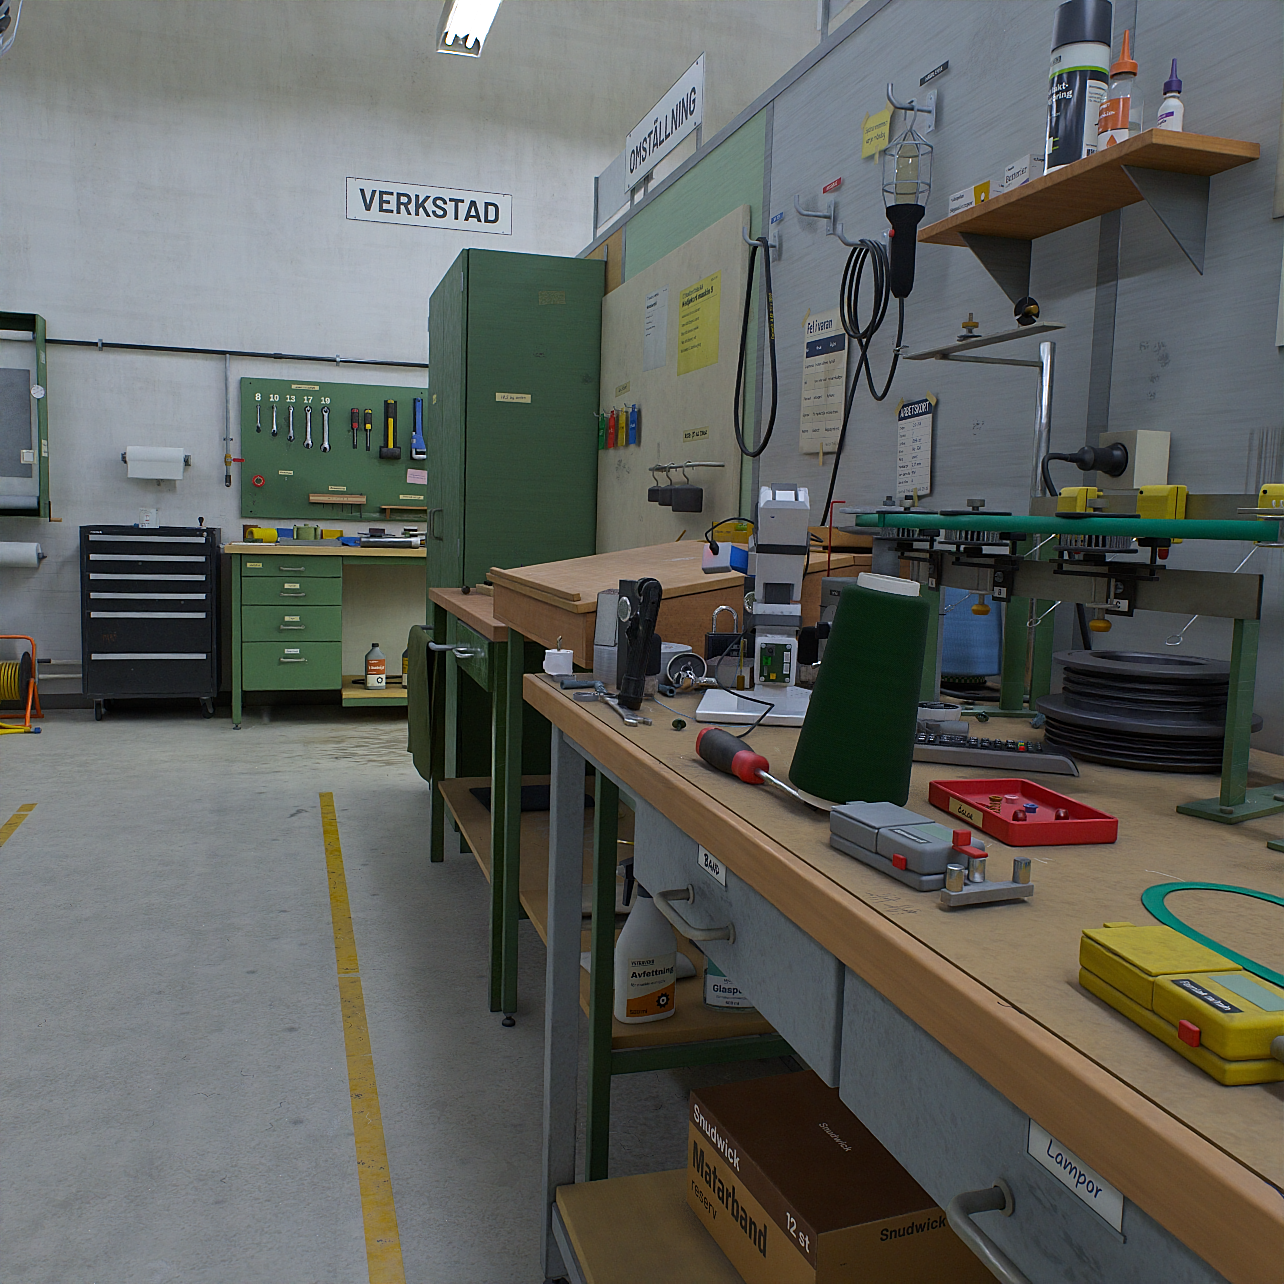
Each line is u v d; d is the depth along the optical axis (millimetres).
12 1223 1782
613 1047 1807
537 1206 1867
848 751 850
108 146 5936
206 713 5970
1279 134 1183
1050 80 1375
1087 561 954
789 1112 1531
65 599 6102
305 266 6266
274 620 5723
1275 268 1197
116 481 6112
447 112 6391
